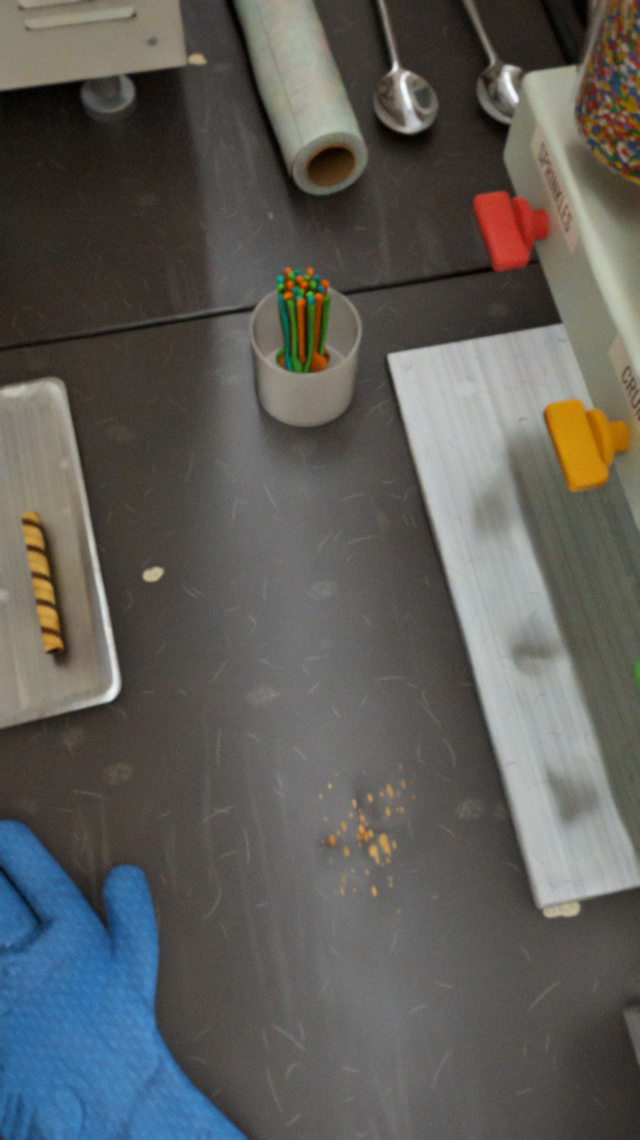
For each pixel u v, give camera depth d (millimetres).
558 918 579
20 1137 521
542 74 499
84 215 784
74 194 792
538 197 508
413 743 619
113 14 708
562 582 651
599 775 601
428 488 677
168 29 730
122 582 660
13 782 607
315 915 579
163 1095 525
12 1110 522
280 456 700
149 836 595
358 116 828
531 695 620
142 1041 535
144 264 765
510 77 832
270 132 820
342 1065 548
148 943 557
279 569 665
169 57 752
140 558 667
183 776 610
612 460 448
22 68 736
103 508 682
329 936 574
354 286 760
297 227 781
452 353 722
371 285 761
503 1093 544
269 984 564
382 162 809
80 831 596
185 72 846
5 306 748
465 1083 545
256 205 790
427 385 710
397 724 624
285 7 787
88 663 637
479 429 696
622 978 567
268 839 595
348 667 638
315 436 706
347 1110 540
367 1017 558
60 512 679
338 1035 554
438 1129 537
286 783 609
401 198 794
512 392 709
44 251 769
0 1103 524
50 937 552
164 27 728
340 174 784
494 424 698
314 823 599
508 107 828
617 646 633
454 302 754
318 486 691
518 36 866
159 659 639
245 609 654
